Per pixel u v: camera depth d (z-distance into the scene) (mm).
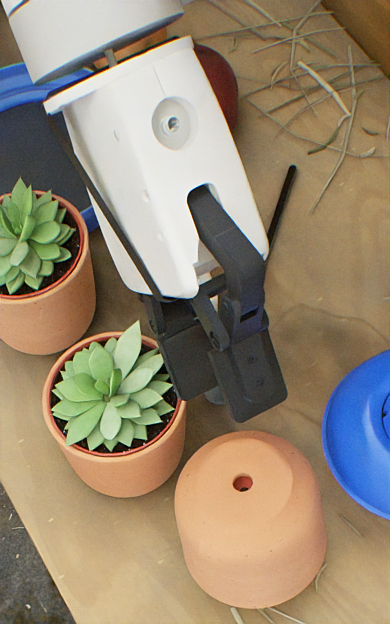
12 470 646
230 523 471
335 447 528
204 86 363
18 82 743
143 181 369
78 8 348
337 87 726
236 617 588
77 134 403
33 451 649
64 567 616
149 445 538
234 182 375
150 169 365
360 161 699
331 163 702
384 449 509
